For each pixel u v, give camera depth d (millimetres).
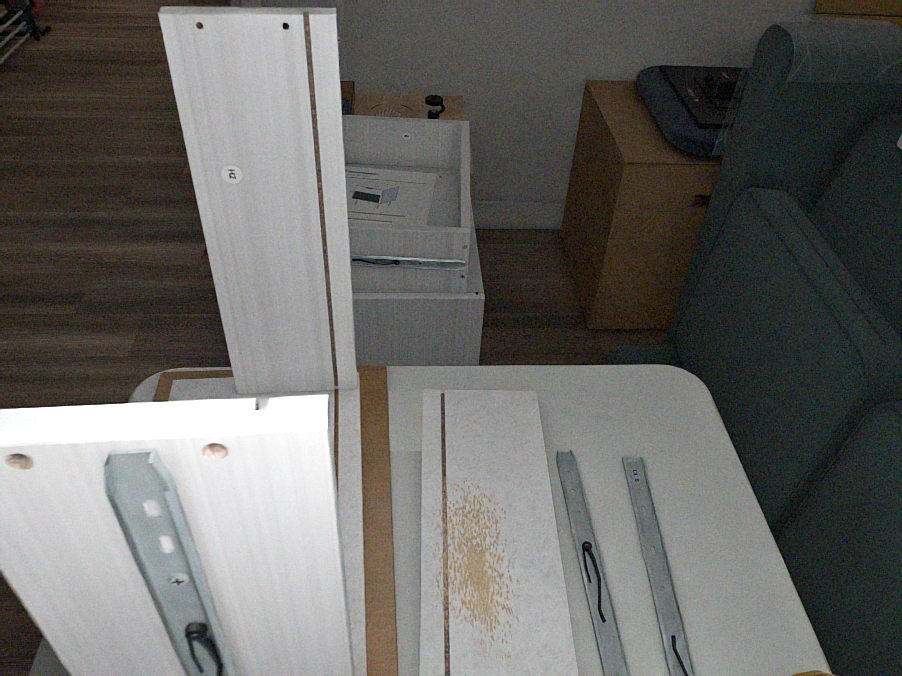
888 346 1059
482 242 2285
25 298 1983
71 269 2087
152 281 2064
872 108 1339
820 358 1112
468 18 1923
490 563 600
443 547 616
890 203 1238
